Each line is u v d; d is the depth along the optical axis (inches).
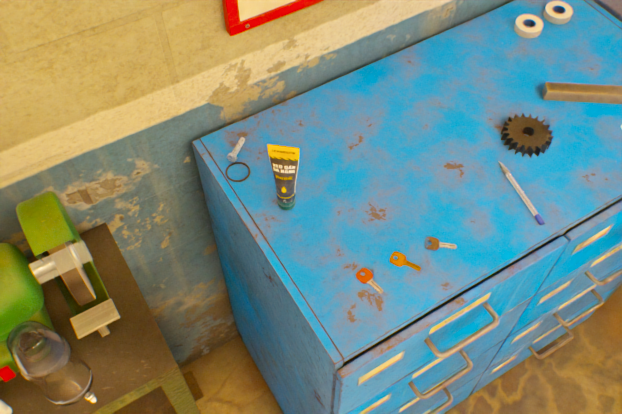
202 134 45.41
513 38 51.26
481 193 42.63
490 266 39.52
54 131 38.15
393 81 48.36
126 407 52.60
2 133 36.32
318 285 38.55
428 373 48.01
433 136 45.36
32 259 41.89
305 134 45.25
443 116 46.45
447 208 41.90
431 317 38.30
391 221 41.24
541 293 48.95
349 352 36.21
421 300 38.12
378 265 39.40
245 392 71.22
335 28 44.88
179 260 55.88
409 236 40.62
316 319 37.30
